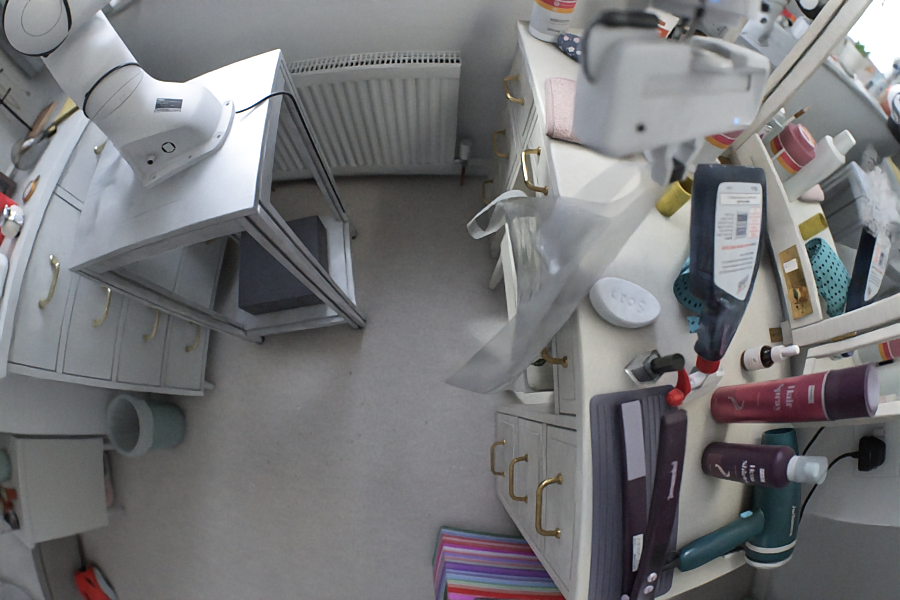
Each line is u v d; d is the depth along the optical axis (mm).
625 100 154
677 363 287
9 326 288
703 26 465
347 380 1096
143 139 345
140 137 340
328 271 1047
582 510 321
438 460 1024
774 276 408
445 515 970
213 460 993
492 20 679
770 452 226
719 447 309
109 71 238
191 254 925
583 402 357
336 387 1088
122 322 628
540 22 511
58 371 413
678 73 147
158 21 518
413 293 1186
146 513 898
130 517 880
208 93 400
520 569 711
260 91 460
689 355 370
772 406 242
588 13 619
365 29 702
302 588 867
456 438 1046
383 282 1196
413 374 1105
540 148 532
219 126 426
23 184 365
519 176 729
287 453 1017
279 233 477
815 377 195
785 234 350
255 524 933
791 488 240
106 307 543
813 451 290
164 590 790
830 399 167
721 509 306
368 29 703
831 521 526
